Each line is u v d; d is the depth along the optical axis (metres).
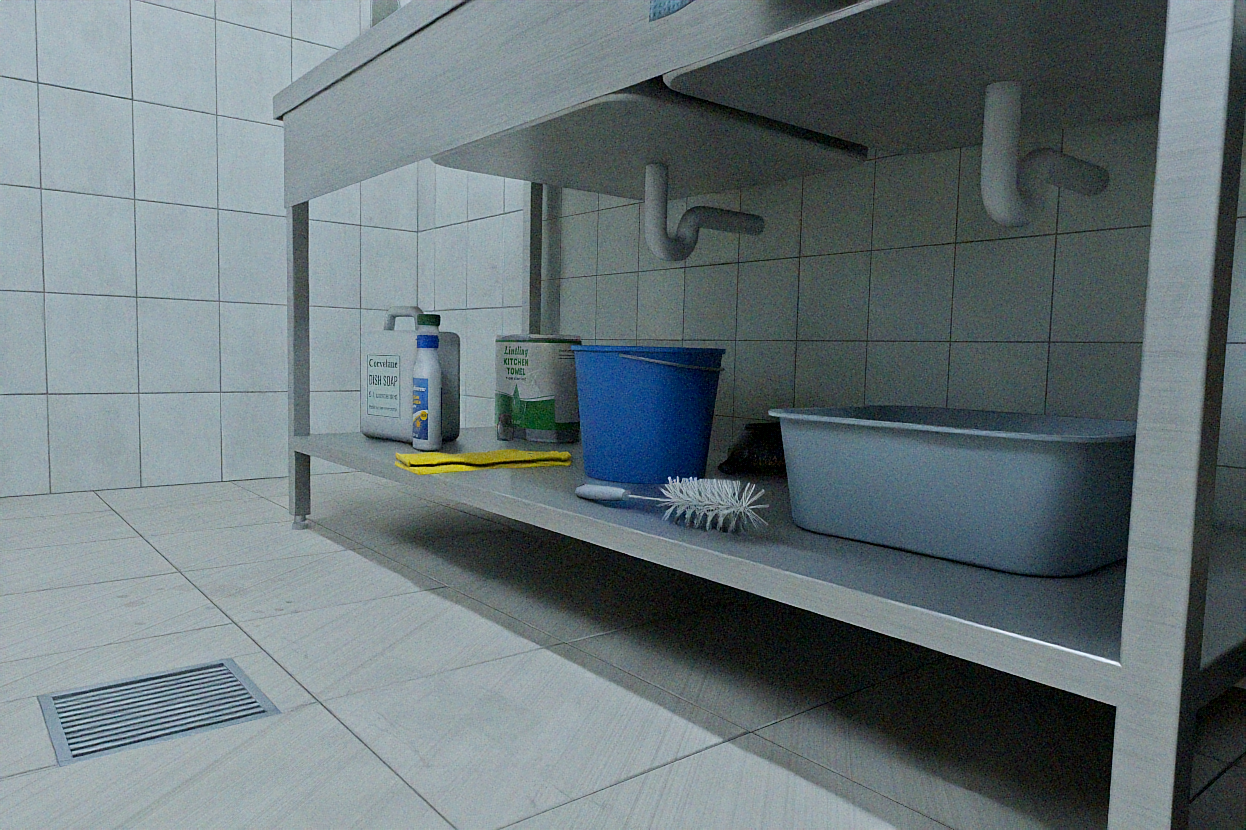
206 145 2.317
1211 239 0.502
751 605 1.339
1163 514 0.526
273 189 2.435
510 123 1.060
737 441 1.404
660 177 1.319
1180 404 0.517
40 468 2.137
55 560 1.512
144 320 2.257
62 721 0.878
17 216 2.068
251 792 0.746
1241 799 0.774
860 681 1.035
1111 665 0.552
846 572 0.762
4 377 2.076
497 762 0.811
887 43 0.790
